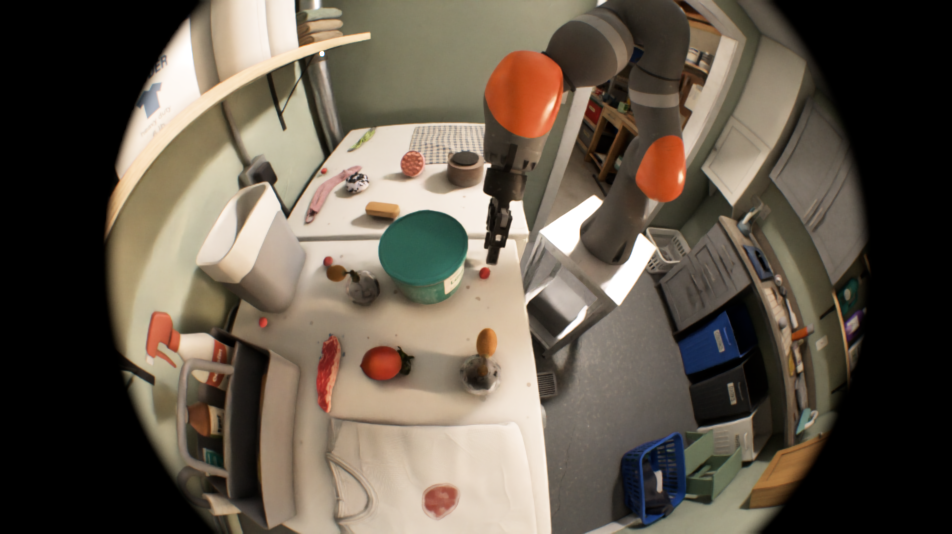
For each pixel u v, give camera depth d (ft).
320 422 0.877
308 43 1.023
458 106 3.190
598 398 3.874
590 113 8.787
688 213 5.408
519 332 1.356
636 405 3.740
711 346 3.435
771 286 2.242
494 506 0.726
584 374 4.179
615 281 2.357
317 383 0.980
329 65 2.174
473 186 2.153
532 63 0.833
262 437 0.518
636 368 4.250
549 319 3.994
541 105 0.942
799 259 1.701
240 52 0.375
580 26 0.755
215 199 1.026
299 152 2.297
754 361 2.643
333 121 2.590
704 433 2.623
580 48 0.839
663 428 3.341
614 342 4.620
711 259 3.599
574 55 0.897
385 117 3.163
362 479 0.725
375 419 0.965
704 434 2.508
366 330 1.256
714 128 3.016
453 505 0.716
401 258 1.182
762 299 2.125
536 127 1.013
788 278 2.042
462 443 0.916
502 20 2.074
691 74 3.855
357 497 0.650
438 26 2.086
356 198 1.944
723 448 2.044
